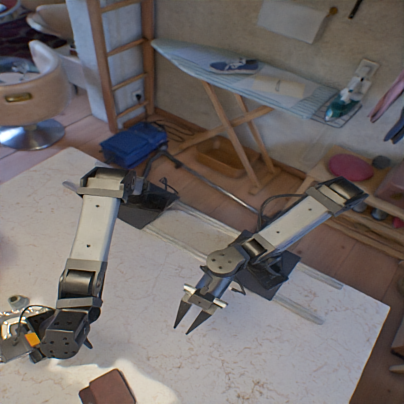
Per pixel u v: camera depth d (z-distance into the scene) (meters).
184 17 1.951
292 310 0.892
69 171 1.151
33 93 1.889
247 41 1.849
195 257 0.970
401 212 1.707
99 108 2.546
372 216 1.922
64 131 2.516
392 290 1.897
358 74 1.626
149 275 0.926
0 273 0.890
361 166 1.851
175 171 2.357
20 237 0.966
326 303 0.920
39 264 0.917
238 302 0.898
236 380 0.774
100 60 1.903
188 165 2.408
